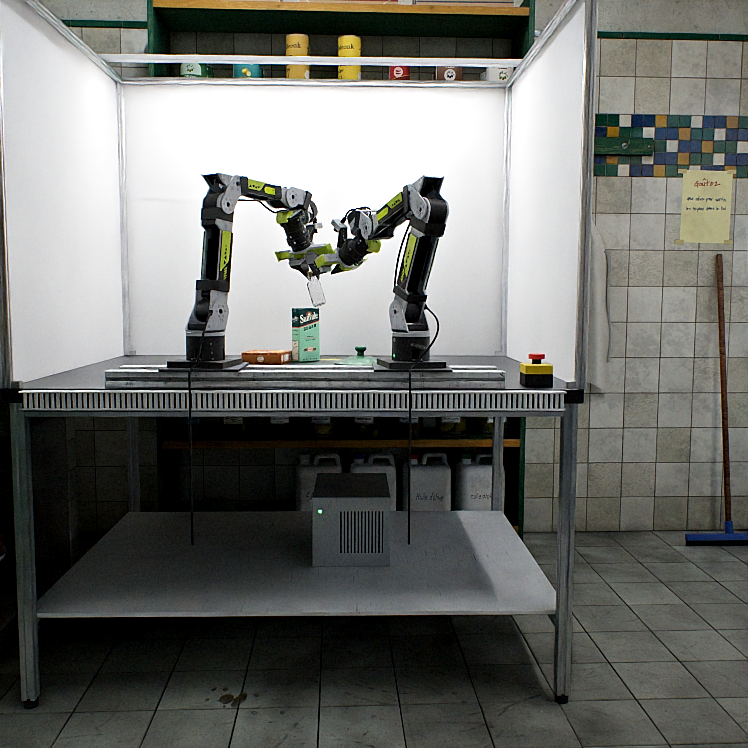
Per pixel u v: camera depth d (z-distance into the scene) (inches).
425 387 74.66
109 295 104.95
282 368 78.75
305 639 92.13
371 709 76.78
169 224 110.59
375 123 110.04
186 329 76.19
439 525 106.59
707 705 77.78
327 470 121.92
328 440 118.64
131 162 109.64
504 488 124.40
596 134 127.81
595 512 133.90
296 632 94.03
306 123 109.78
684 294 131.07
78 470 128.72
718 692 80.36
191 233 110.79
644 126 128.10
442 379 74.91
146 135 109.35
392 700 78.51
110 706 77.09
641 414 132.66
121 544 98.00
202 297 77.39
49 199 84.30
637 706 77.55
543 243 90.84
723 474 134.41
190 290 111.55
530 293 97.52
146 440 128.84
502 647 90.28
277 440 118.28
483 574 88.14
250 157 110.02
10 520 106.29
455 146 110.64
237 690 80.28
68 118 89.84
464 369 79.25
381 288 112.25
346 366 79.28
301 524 106.76
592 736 72.29
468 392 73.10
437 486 123.00
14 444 74.04
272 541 99.45
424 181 72.62
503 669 85.01
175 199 110.29
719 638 92.94
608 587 108.87
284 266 111.58
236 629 94.77
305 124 109.79
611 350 131.38
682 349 131.94
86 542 125.40
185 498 130.08
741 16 127.41
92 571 88.53
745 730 73.39
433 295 112.55
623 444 132.99
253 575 87.51
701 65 127.61
